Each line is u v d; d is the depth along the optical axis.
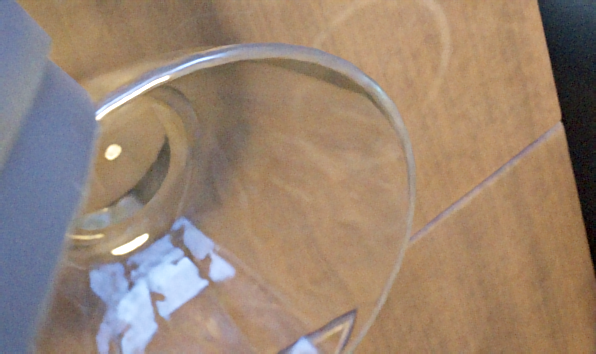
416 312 0.423
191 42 0.317
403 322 0.422
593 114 0.444
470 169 0.406
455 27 0.371
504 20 0.382
